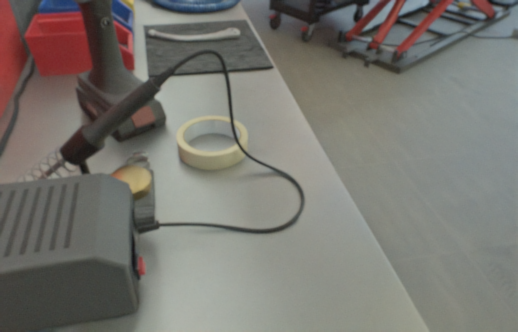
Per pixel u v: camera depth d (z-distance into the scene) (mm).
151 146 595
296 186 535
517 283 1606
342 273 431
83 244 341
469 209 1913
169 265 434
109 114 437
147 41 870
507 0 4150
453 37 3370
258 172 555
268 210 499
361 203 1926
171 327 381
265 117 662
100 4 539
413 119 2499
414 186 2027
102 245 345
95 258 333
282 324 386
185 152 554
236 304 401
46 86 722
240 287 415
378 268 438
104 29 559
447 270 1645
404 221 1844
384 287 420
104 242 349
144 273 391
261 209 501
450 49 3309
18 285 332
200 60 807
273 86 743
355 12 3639
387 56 3138
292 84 2816
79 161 456
